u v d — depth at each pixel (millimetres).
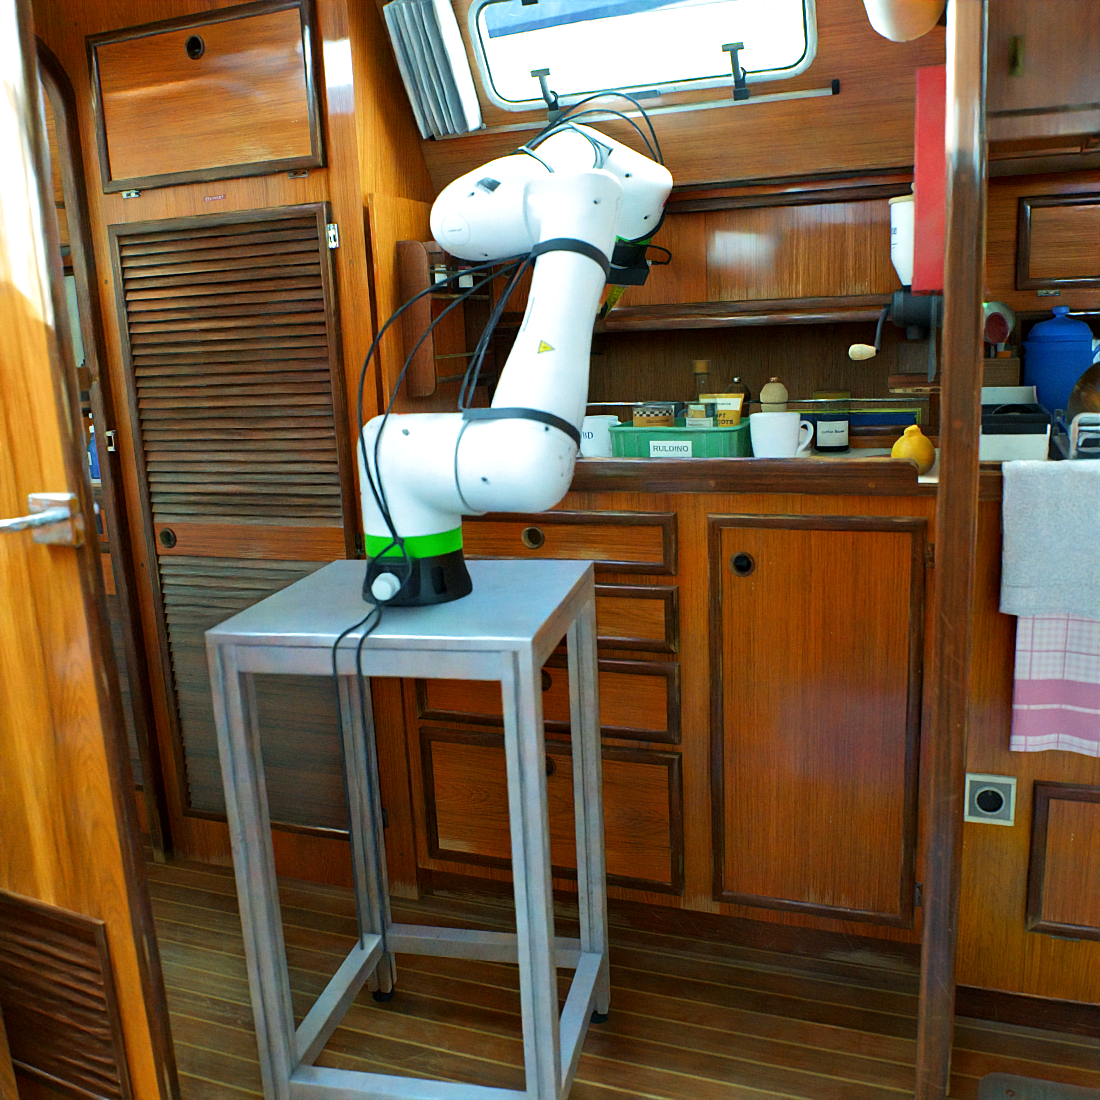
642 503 1823
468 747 2042
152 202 2073
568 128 1835
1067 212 2006
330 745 2195
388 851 2209
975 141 1135
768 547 1748
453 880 2201
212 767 2315
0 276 1189
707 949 1986
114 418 2221
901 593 1686
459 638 1271
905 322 1773
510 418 1339
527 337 1393
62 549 1238
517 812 1305
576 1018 1589
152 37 1978
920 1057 1388
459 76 1922
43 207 1137
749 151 1932
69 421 1185
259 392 2062
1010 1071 1619
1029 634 1516
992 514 1572
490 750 2025
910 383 1771
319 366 2003
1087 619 1488
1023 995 1706
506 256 1560
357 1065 1709
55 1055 1496
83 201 2117
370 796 1306
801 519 1711
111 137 2060
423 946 1827
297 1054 1510
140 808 2553
